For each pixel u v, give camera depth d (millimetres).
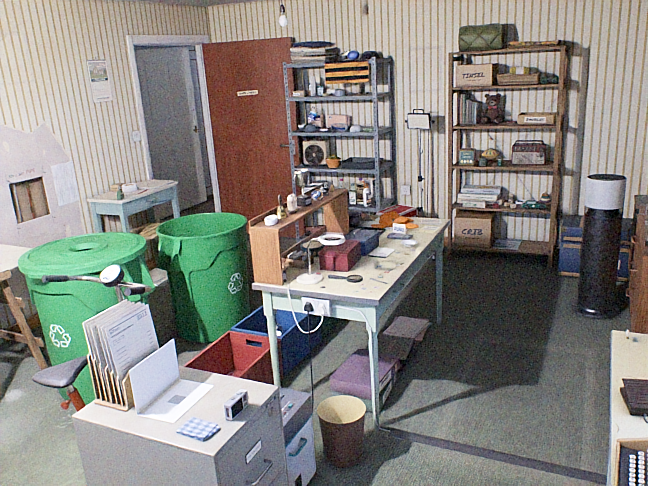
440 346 3817
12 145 4195
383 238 3613
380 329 4101
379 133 5272
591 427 2932
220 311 3998
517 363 3558
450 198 5178
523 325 4030
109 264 3157
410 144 5574
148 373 2034
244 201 6388
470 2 4979
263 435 2040
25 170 4305
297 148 5918
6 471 2876
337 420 2893
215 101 6159
